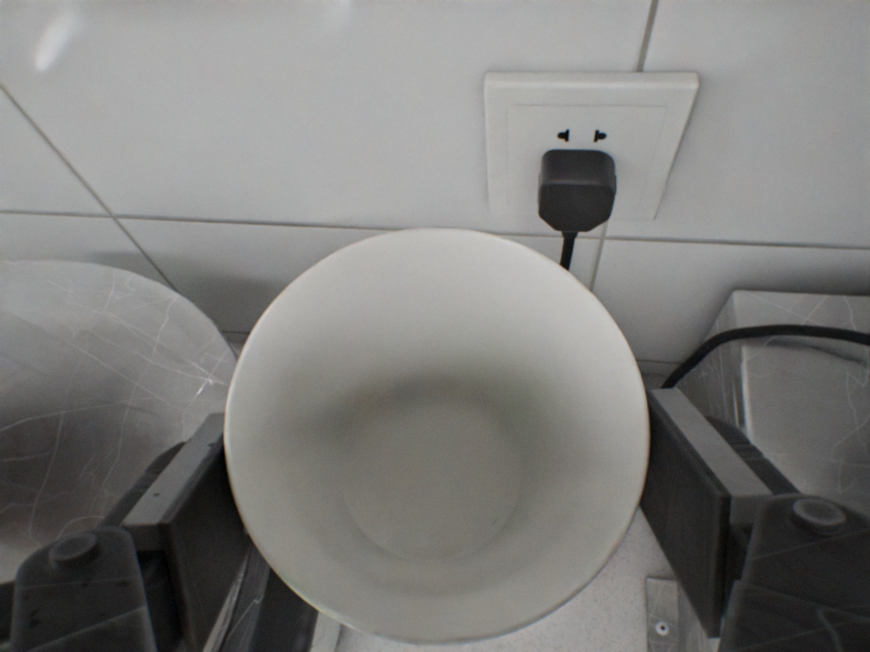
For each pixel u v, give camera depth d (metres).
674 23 0.241
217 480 0.099
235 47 0.276
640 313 0.424
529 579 0.104
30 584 0.071
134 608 0.066
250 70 0.286
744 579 0.064
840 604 0.061
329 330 0.125
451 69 0.272
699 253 0.360
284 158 0.334
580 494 0.115
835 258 0.350
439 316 0.137
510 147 0.294
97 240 0.430
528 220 0.354
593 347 0.116
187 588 0.087
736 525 0.081
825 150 0.285
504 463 0.156
